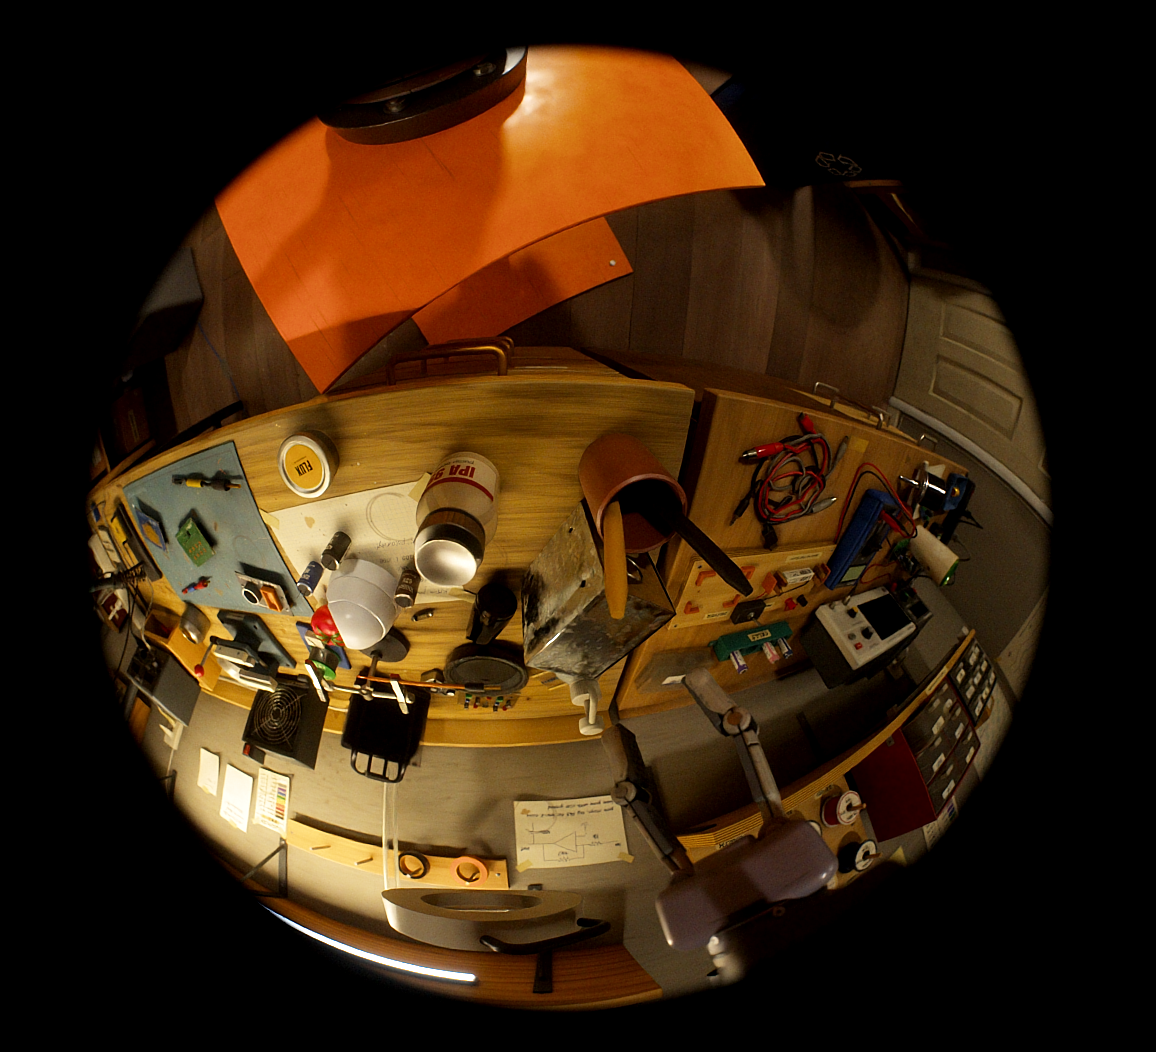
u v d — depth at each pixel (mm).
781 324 877
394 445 232
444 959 117
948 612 725
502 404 228
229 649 276
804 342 919
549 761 510
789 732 522
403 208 161
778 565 373
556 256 709
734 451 278
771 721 554
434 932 64
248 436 190
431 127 99
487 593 315
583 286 774
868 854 139
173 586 255
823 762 425
